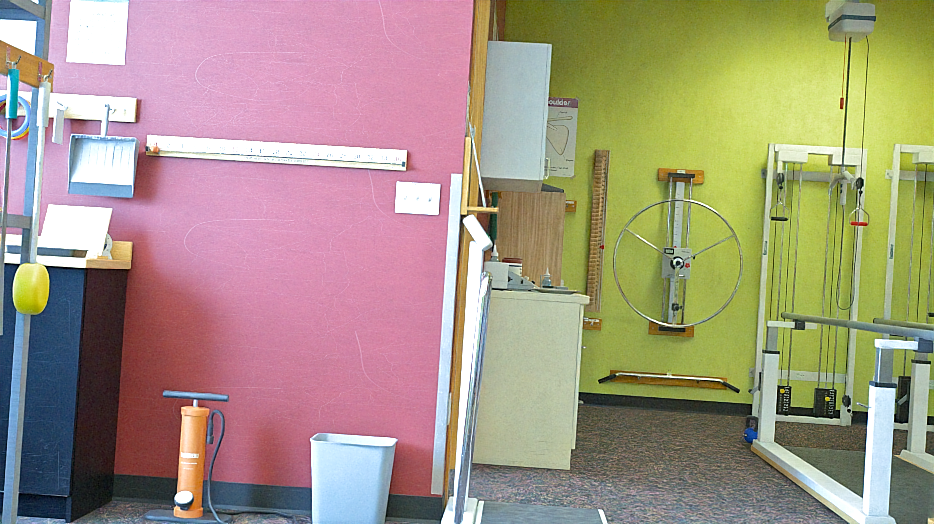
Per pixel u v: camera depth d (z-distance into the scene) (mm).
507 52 6125
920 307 9205
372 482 4334
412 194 4574
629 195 9321
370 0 4600
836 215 9245
